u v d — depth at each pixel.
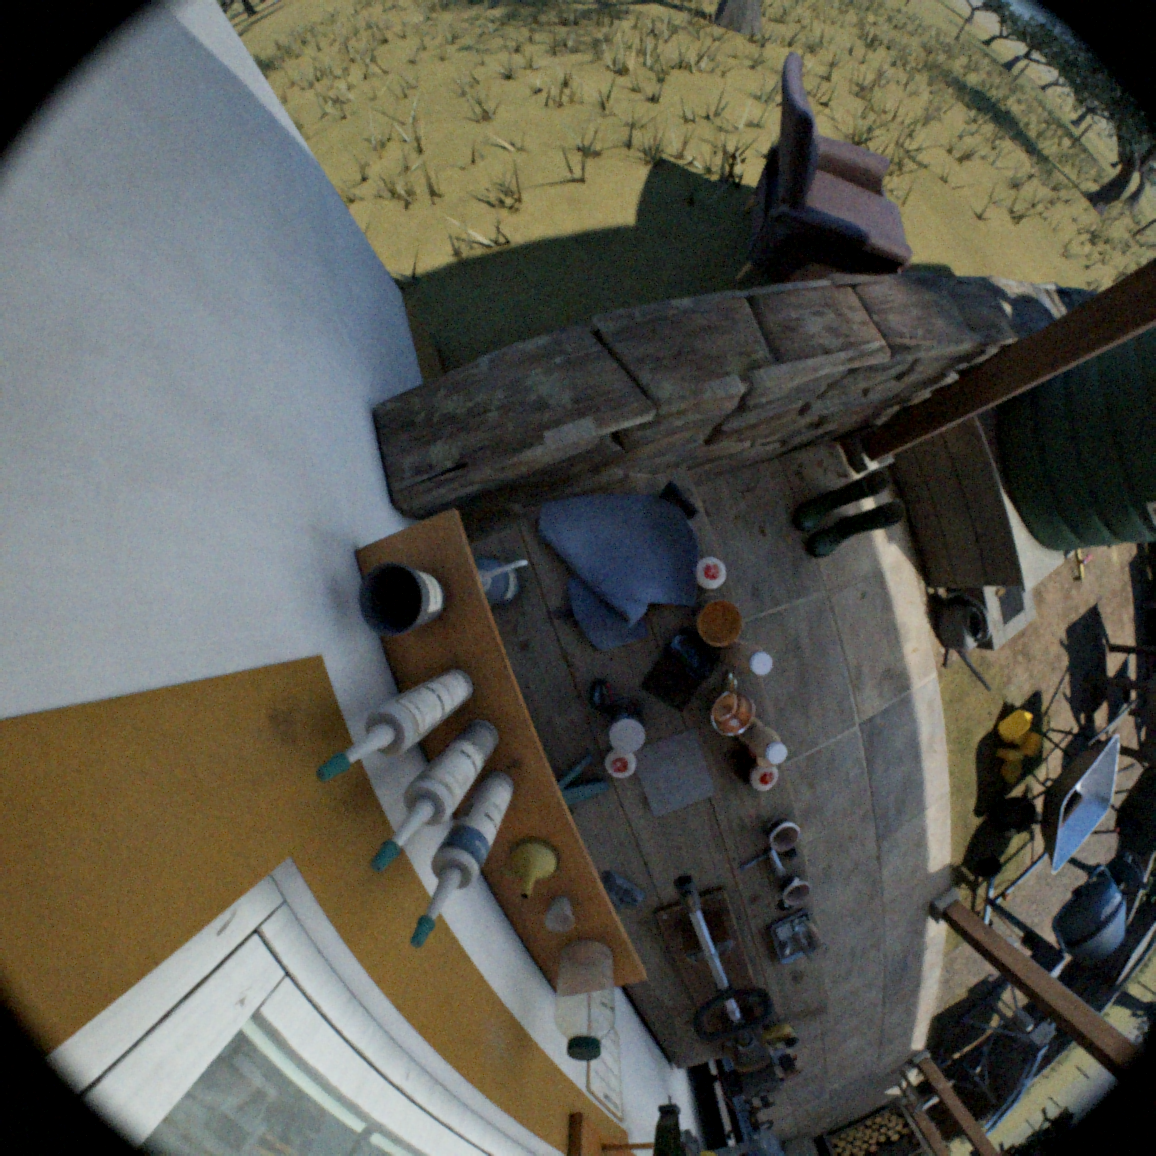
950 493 1.384
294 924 0.243
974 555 1.340
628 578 0.882
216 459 0.316
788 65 0.739
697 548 0.869
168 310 0.239
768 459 1.723
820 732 1.679
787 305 0.786
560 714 0.900
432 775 0.368
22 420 0.094
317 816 0.308
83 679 0.134
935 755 1.664
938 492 1.455
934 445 1.383
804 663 1.691
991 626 1.467
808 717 1.682
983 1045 1.457
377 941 0.286
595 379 0.778
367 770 0.421
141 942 0.090
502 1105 0.245
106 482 0.177
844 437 1.726
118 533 0.186
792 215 1.182
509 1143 0.223
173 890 0.135
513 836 0.558
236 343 0.362
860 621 1.694
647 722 0.898
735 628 0.870
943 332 0.772
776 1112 1.538
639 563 0.891
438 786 0.354
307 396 0.532
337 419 0.623
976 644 1.501
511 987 0.444
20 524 0.098
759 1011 0.837
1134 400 0.463
